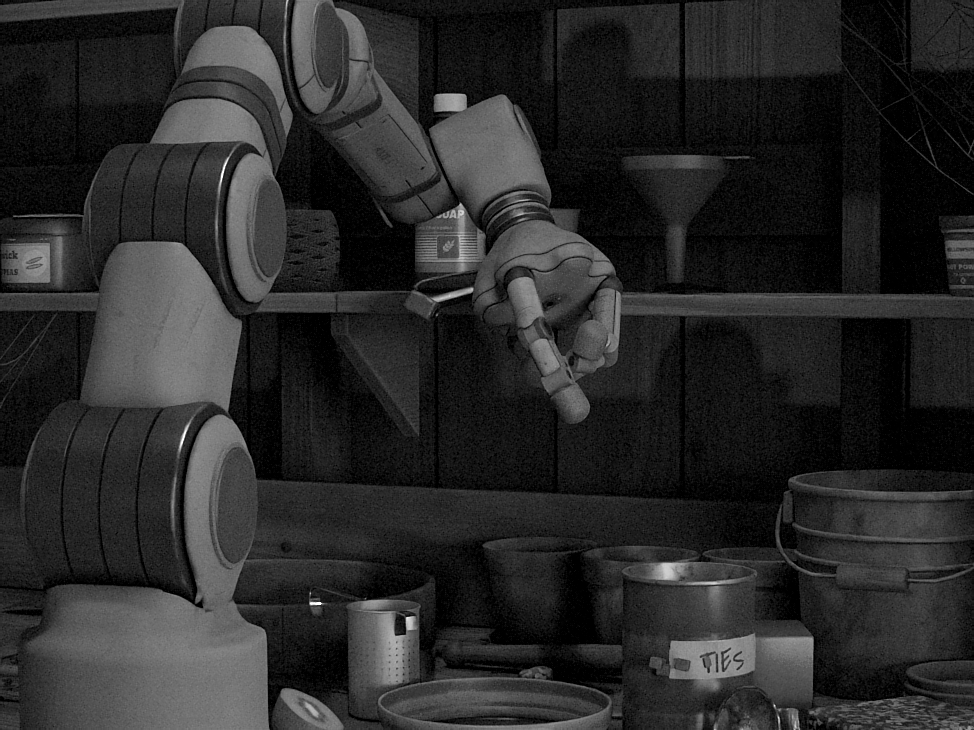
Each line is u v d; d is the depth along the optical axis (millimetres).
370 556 2131
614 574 1852
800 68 2032
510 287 1663
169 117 1300
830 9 2016
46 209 2357
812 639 1609
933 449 1998
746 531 1962
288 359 2183
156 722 1153
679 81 2083
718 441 2089
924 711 1527
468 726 1481
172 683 1155
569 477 2156
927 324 1993
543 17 2142
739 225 2018
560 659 1811
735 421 2081
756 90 2052
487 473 2197
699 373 2094
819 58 2023
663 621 1500
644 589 1509
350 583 2120
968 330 1977
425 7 2012
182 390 1199
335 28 1403
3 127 2433
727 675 1503
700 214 2034
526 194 1744
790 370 2054
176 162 1243
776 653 1609
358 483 2140
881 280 1923
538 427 2170
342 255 2229
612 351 1680
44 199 2357
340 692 1769
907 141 1996
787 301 1765
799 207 1992
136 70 2352
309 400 2175
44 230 2109
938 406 1993
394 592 2086
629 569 1562
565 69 2132
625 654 1535
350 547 2140
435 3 1981
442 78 2193
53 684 1161
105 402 1201
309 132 2158
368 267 2241
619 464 2132
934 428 1996
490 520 2072
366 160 1661
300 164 2164
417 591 1925
